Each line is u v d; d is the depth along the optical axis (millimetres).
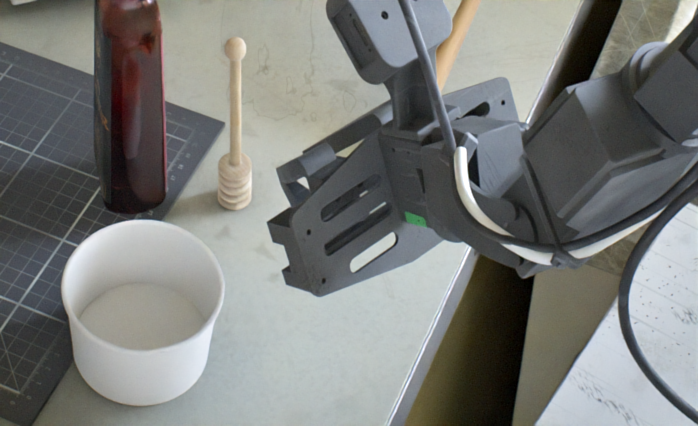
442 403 1324
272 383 966
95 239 971
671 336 980
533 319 1161
